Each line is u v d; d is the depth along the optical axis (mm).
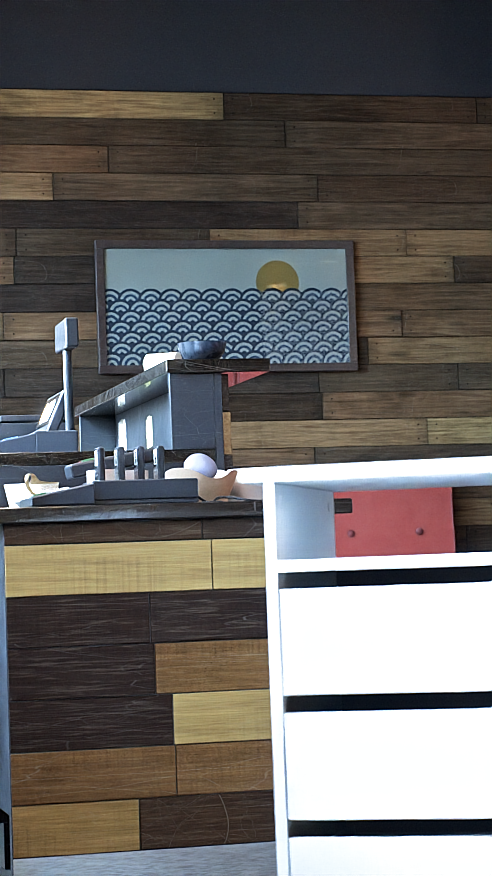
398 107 7976
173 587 4128
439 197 7990
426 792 2861
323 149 7895
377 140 7946
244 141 7828
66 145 7667
